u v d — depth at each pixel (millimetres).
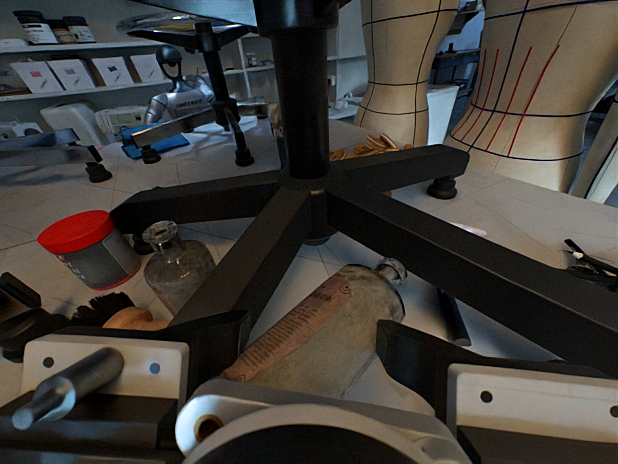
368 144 630
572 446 56
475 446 54
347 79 2713
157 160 760
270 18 180
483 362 66
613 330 145
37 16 1390
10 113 1678
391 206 235
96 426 56
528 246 337
